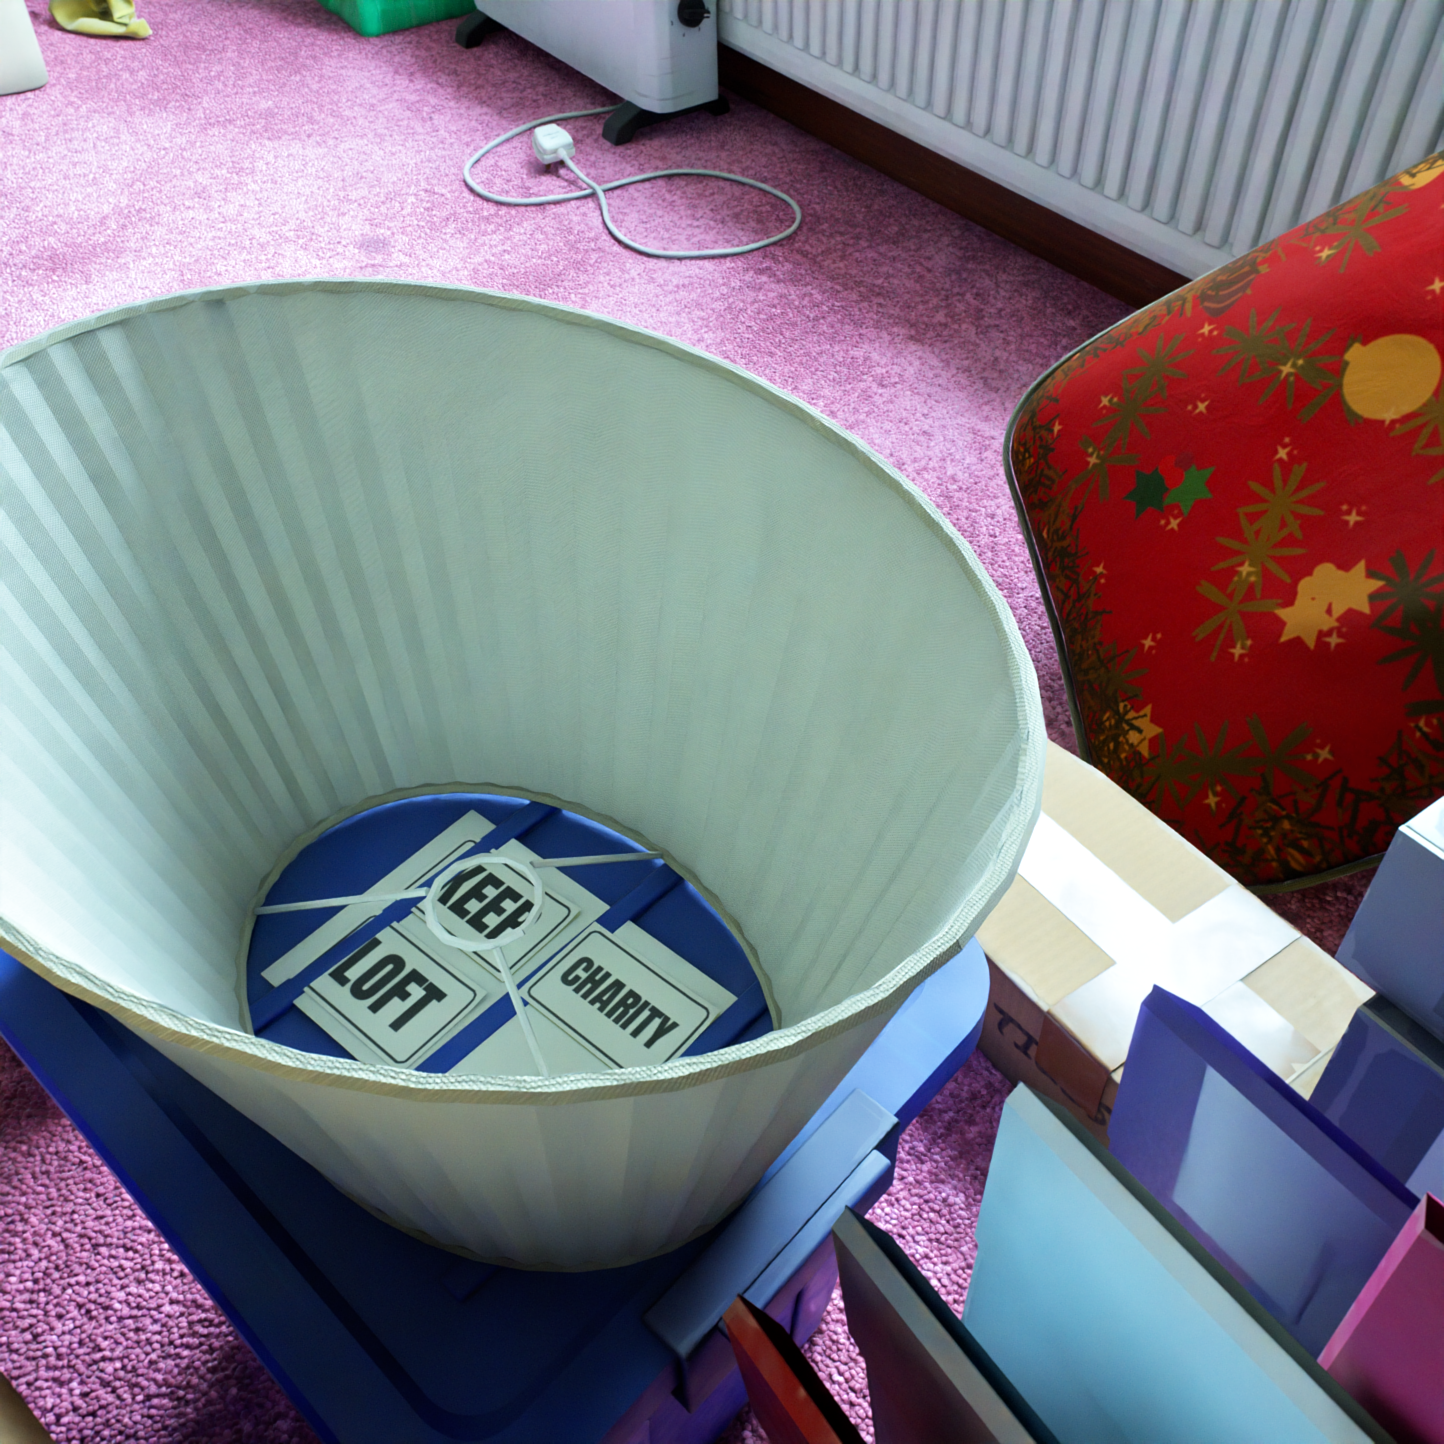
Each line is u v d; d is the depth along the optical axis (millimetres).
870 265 1643
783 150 1880
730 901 567
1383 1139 507
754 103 1989
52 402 497
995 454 1358
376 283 517
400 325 525
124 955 455
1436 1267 289
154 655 540
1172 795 936
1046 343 1504
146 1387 747
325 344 529
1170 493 965
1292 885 908
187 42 2192
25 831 435
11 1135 853
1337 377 897
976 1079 866
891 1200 809
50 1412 741
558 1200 366
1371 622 856
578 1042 534
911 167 1765
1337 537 880
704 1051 529
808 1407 337
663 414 498
